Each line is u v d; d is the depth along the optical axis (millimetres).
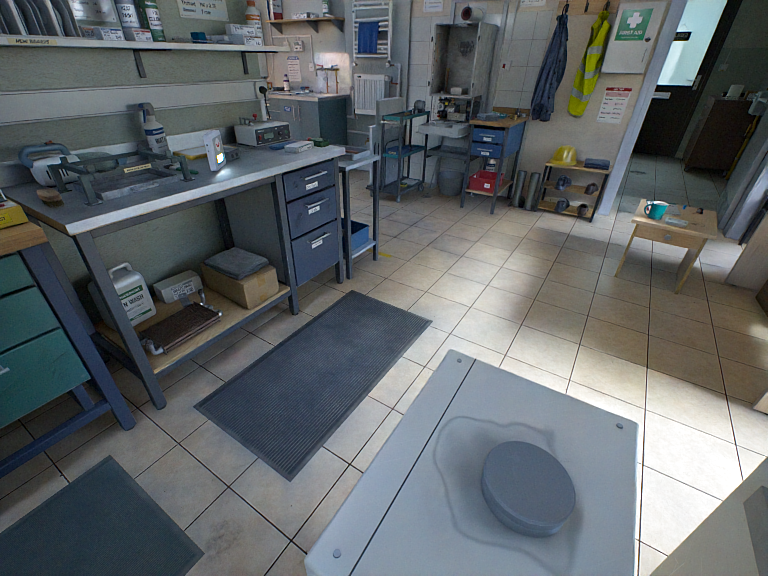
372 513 423
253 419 1485
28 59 1283
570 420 534
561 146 3277
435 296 2268
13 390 1080
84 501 1206
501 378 603
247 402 1556
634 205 3711
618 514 424
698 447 1396
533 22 3118
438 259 2683
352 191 4027
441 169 4175
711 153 4624
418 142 4183
